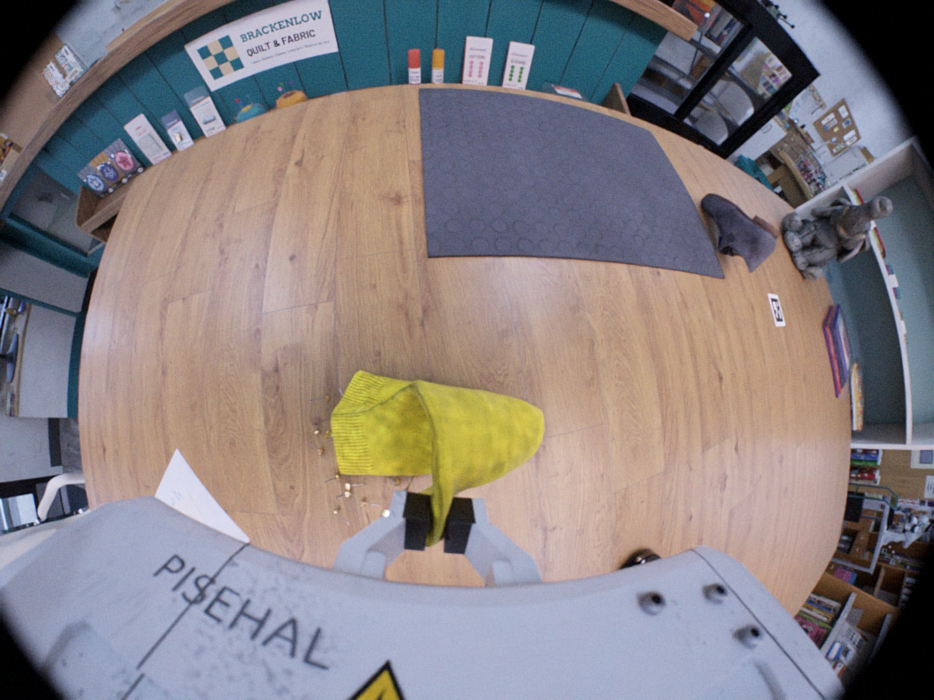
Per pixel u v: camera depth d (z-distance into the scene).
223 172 0.201
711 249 0.229
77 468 0.618
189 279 0.179
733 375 0.205
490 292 0.194
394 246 0.195
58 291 0.515
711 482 0.183
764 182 0.578
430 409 0.099
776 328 0.229
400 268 0.193
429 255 0.193
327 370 0.177
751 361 0.211
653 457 0.183
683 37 0.149
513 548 0.066
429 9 0.210
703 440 0.189
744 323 0.219
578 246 0.205
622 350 0.196
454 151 0.215
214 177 0.200
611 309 0.201
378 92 0.234
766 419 0.202
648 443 0.185
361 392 0.168
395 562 0.158
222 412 0.165
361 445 0.149
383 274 0.191
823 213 0.171
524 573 0.056
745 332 0.217
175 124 0.257
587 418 0.184
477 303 0.192
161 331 0.169
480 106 0.233
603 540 0.169
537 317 0.194
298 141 0.212
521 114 0.236
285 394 0.172
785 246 0.281
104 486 0.131
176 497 0.146
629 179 0.231
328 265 0.189
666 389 0.194
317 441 0.169
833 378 0.244
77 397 0.697
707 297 0.217
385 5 0.192
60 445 0.606
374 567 0.053
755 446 0.194
